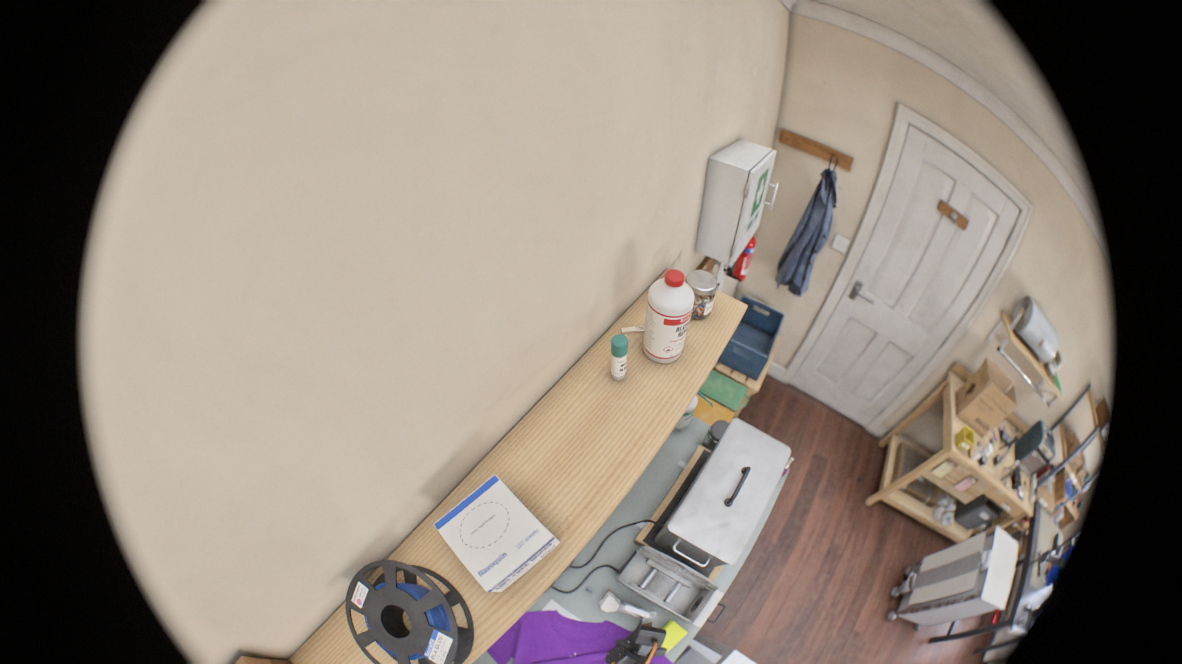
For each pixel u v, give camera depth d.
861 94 0.873
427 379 0.372
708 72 0.550
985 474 0.772
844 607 1.195
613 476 0.525
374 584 0.376
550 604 0.801
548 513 0.486
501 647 0.693
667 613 0.770
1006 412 0.727
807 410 2.146
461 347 0.399
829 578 1.358
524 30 0.233
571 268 0.517
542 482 0.520
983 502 0.902
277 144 0.128
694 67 0.500
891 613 1.013
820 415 2.108
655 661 0.662
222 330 0.142
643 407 0.605
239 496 0.172
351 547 0.341
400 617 0.343
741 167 0.724
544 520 0.479
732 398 1.755
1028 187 0.372
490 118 0.274
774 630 1.221
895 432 1.705
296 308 0.202
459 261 0.338
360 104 0.167
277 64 0.089
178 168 0.059
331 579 0.313
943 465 1.026
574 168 0.410
